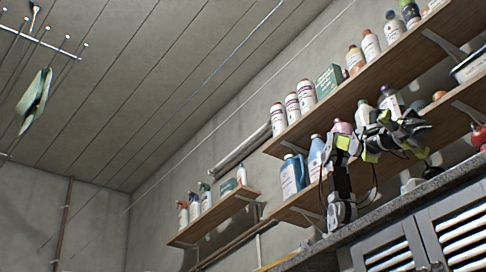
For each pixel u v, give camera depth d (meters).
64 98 3.129
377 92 2.037
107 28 2.732
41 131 3.358
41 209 3.537
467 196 1.128
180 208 3.290
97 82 3.039
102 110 3.234
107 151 3.571
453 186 1.175
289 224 2.369
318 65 2.602
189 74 3.032
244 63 2.991
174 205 3.372
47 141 3.442
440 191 1.189
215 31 2.790
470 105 1.618
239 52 2.921
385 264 1.241
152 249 3.413
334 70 2.122
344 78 2.187
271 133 2.713
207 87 3.129
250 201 2.590
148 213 3.655
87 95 3.120
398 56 1.890
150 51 2.874
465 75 1.607
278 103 2.443
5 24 2.683
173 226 3.284
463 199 1.132
